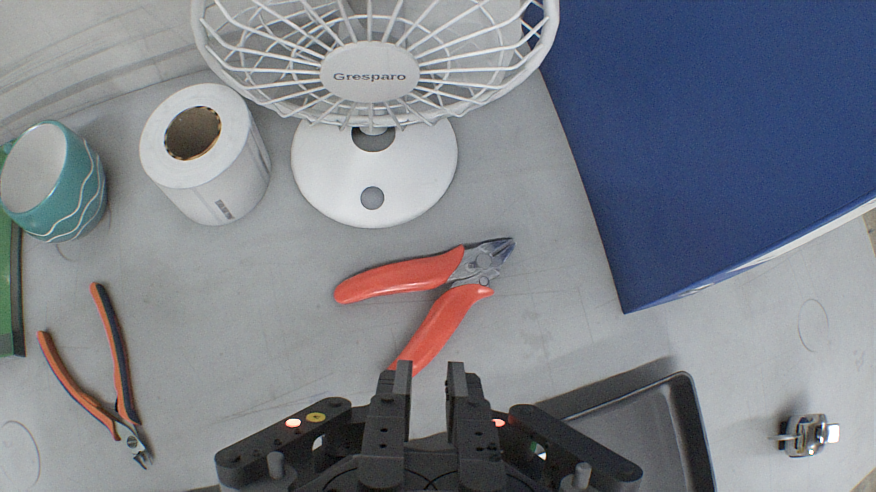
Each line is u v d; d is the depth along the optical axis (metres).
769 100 0.180
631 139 0.310
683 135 0.254
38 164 0.320
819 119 0.152
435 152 0.371
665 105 0.263
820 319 0.389
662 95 0.263
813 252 0.409
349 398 0.337
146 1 0.298
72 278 0.337
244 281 0.352
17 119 0.346
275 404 0.330
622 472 0.131
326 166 0.357
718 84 0.212
